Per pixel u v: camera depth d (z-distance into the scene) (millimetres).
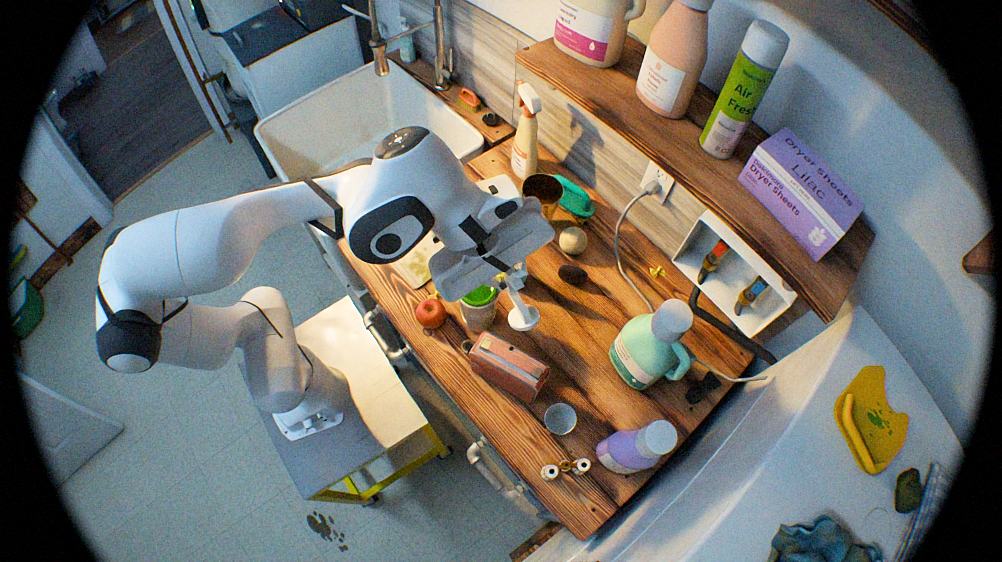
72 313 1846
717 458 682
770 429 572
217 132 2423
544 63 714
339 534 1502
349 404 1074
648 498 825
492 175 1183
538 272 1049
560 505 805
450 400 1691
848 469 476
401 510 1568
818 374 566
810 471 480
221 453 1608
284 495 1555
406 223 541
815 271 537
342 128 1575
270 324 755
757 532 446
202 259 446
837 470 477
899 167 484
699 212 914
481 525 1555
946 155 396
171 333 570
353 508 1557
